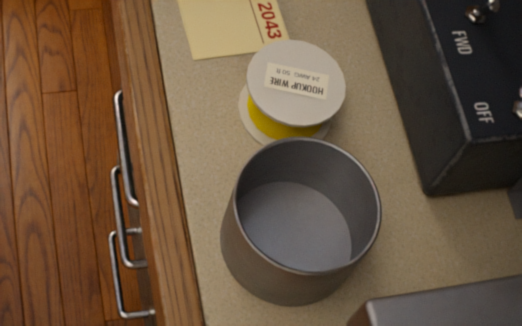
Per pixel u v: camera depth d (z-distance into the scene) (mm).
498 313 315
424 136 457
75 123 1328
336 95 454
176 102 473
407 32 464
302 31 510
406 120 478
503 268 460
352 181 429
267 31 504
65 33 1401
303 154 431
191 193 449
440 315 311
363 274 444
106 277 1223
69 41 1395
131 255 1245
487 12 427
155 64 482
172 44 490
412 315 309
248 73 451
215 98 478
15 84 1341
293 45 464
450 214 469
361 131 484
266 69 453
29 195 1260
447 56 428
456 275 453
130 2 498
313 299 422
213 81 483
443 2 445
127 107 494
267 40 501
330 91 454
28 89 1341
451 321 311
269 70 453
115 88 1369
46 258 1220
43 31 1395
